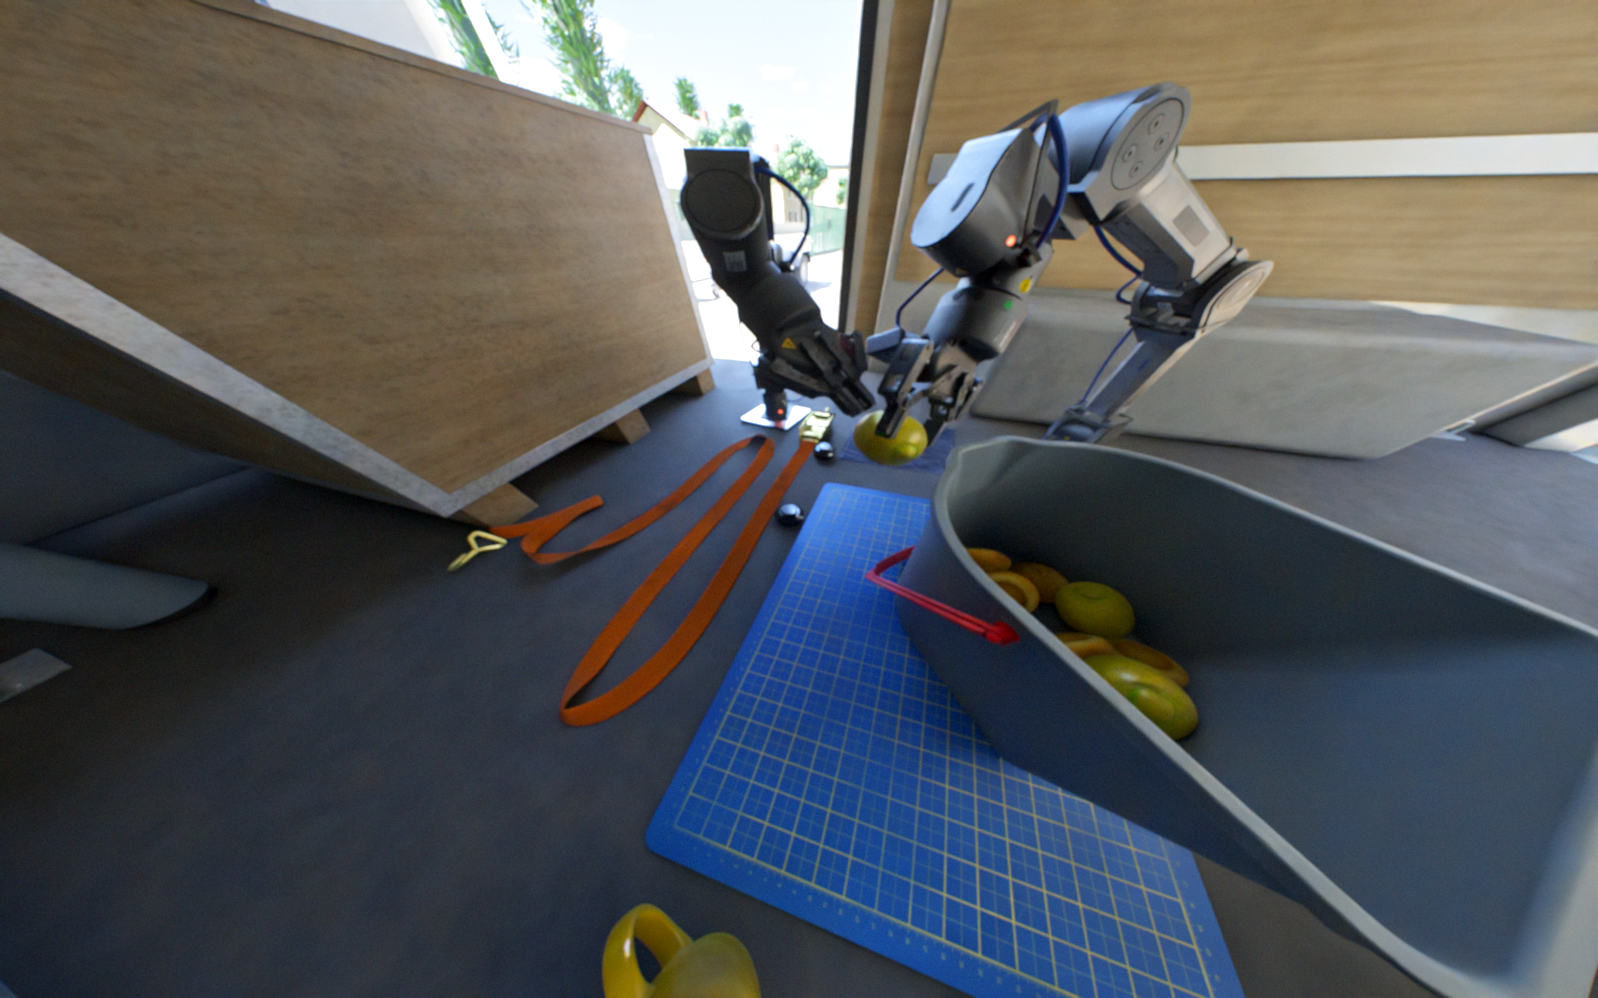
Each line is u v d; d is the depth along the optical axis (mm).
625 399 696
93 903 246
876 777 303
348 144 305
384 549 512
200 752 316
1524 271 609
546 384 535
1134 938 235
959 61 579
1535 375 529
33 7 195
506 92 391
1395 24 463
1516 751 154
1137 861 264
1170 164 217
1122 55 535
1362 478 675
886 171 759
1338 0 460
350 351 341
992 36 551
